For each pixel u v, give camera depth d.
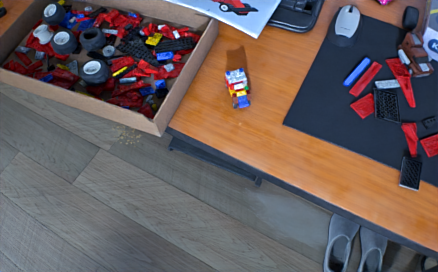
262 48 0.663
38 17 0.740
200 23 0.679
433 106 0.566
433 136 0.530
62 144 1.451
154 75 0.634
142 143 1.429
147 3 0.696
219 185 1.308
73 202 1.308
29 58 0.685
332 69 0.621
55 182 1.357
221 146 0.553
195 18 0.673
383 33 0.663
